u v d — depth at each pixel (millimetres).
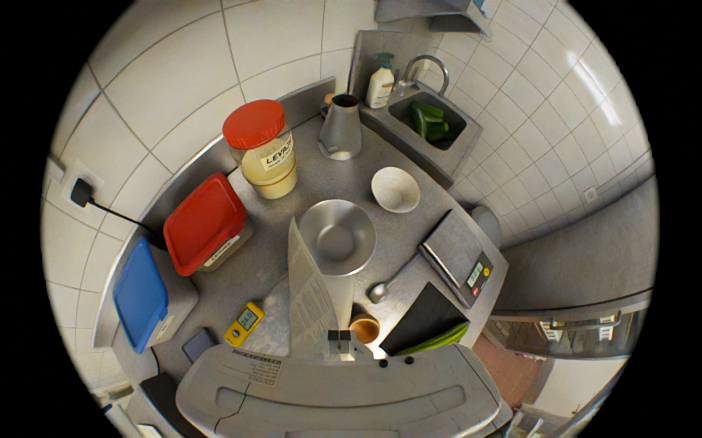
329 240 318
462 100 679
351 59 348
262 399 56
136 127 98
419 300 301
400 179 351
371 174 378
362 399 64
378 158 396
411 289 307
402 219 352
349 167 376
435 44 489
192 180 256
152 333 125
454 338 247
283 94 312
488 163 821
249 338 239
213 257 227
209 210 224
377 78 392
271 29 158
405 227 347
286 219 321
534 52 191
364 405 60
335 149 329
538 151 507
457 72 574
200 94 167
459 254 309
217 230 216
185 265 190
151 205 190
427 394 62
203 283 255
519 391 824
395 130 461
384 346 265
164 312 134
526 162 606
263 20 132
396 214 354
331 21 207
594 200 282
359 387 73
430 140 640
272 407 53
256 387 62
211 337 216
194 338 204
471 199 1102
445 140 651
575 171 350
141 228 183
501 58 347
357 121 313
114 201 111
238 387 58
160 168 185
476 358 79
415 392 65
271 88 276
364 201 354
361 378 80
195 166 243
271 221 315
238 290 265
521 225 851
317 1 144
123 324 92
